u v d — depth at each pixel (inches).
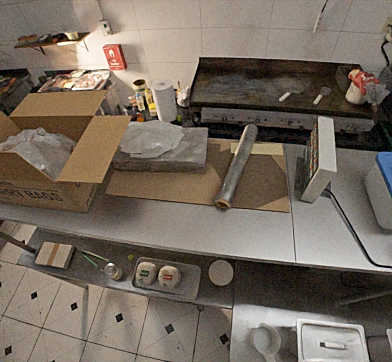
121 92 109.11
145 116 91.82
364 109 69.60
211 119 80.64
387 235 21.54
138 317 69.60
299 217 23.68
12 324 69.71
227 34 79.43
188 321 68.06
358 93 68.42
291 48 79.26
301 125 75.26
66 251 48.43
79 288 76.07
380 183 22.07
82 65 99.22
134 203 26.33
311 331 31.28
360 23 68.04
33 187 22.21
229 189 24.04
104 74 99.37
